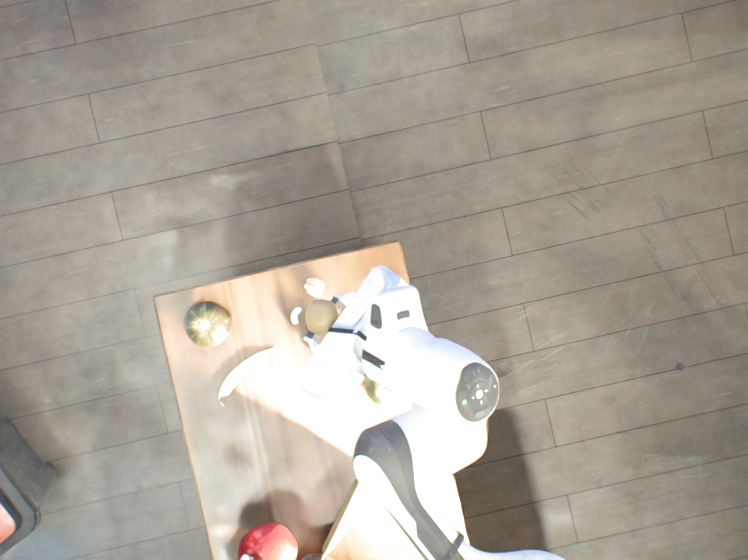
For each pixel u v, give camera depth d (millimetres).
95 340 2939
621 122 2966
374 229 2953
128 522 2949
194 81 2935
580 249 2969
